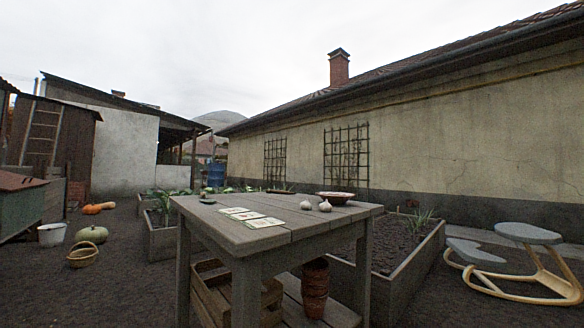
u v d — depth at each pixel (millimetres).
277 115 6410
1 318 909
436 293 1292
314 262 946
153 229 1701
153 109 5448
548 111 2410
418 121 3697
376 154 4327
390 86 3963
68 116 3456
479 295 1249
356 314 865
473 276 1499
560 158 2308
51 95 4136
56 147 3197
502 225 1455
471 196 2999
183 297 930
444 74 3323
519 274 1502
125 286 1283
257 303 463
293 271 1534
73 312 1003
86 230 1900
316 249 645
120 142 4977
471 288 1335
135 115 5224
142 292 1234
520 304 1138
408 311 1121
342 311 886
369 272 883
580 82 2208
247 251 407
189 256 962
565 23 2030
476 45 2590
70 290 1186
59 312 993
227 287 1049
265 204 876
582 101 2191
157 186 5535
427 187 3505
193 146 6286
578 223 2156
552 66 2395
